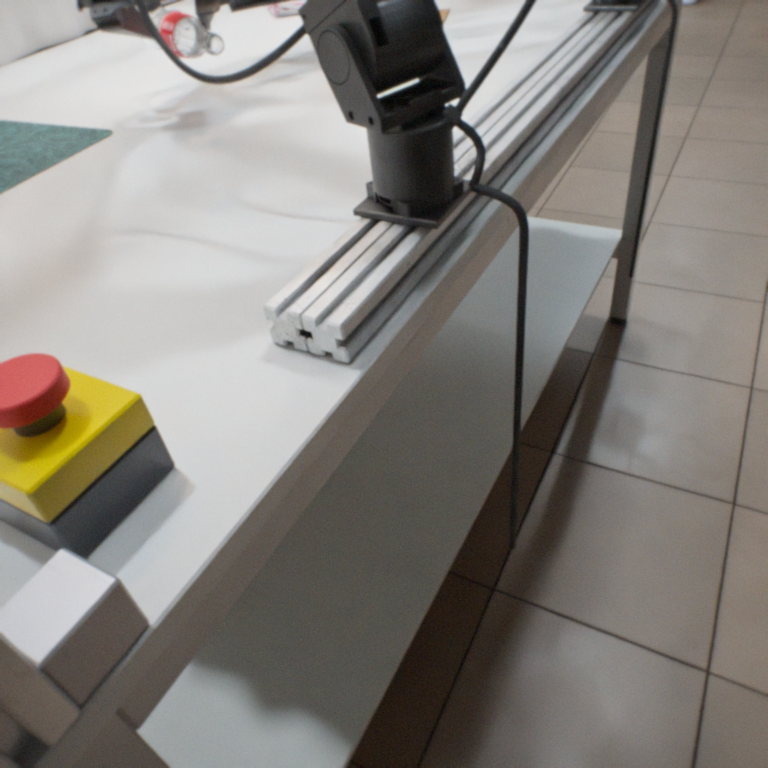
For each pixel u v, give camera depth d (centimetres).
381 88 41.5
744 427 127.5
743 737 86.7
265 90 84.1
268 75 89.2
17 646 23.6
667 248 179.1
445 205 46.2
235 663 78.2
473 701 94.0
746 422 128.4
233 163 66.3
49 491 27.9
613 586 105.1
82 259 53.8
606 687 93.5
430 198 45.3
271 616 82.3
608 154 229.1
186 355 42.1
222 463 34.4
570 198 207.3
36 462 28.2
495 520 117.3
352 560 87.3
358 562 87.0
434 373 114.6
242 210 57.6
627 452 125.9
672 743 87.1
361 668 76.0
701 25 334.3
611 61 77.7
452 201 46.5
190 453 35.2
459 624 103.1
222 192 61.1
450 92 43.4
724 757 85.2
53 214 61.5
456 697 94.7
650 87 120.2
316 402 37.2
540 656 97.9
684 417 131.2
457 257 47.7
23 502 28.0
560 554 110.6
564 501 118.8
